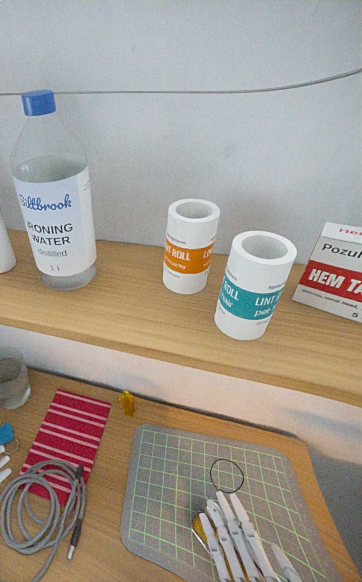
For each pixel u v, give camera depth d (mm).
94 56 332
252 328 311
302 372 290
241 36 288
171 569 519
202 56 303
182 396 703
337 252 301
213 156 359
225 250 432
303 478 596
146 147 377
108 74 339
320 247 308
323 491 760
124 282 407
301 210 365
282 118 314
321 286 329
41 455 656
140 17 300
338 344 310
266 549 534
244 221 397
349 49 281
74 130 392
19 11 330
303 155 329
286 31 281
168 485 596
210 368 316
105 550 538
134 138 375
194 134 350
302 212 366
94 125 380
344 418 575
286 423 644
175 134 357
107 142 389
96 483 612
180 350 321
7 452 670
